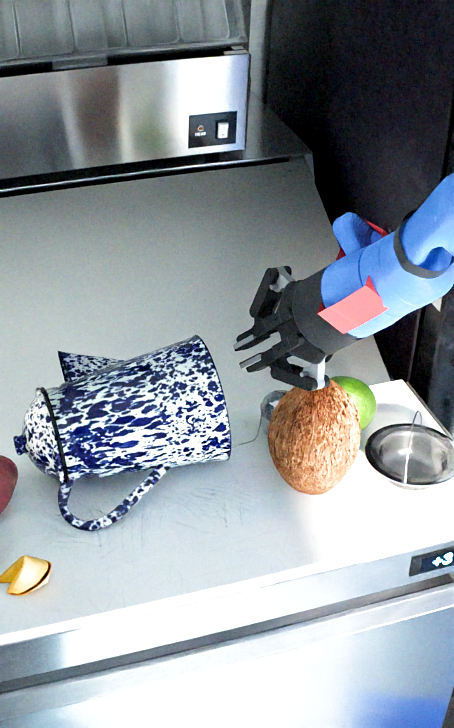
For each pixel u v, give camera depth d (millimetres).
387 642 1334
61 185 1512
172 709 1264
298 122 1718
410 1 1321
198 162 1563
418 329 1473
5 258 1428
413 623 1330
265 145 1620
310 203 1566
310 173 1590
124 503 1215
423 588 1356
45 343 1386
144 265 1465
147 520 1227
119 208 1497
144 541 1200
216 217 1523
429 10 1283
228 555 1189
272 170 1579
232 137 1556
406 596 1300
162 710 1258
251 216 1535
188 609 1151
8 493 1187
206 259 1489
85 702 1203
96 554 1181
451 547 1247
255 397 1413
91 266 1449
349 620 1280
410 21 1331
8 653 1097
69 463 1203
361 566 1209
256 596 1177
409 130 1389
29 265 1431
